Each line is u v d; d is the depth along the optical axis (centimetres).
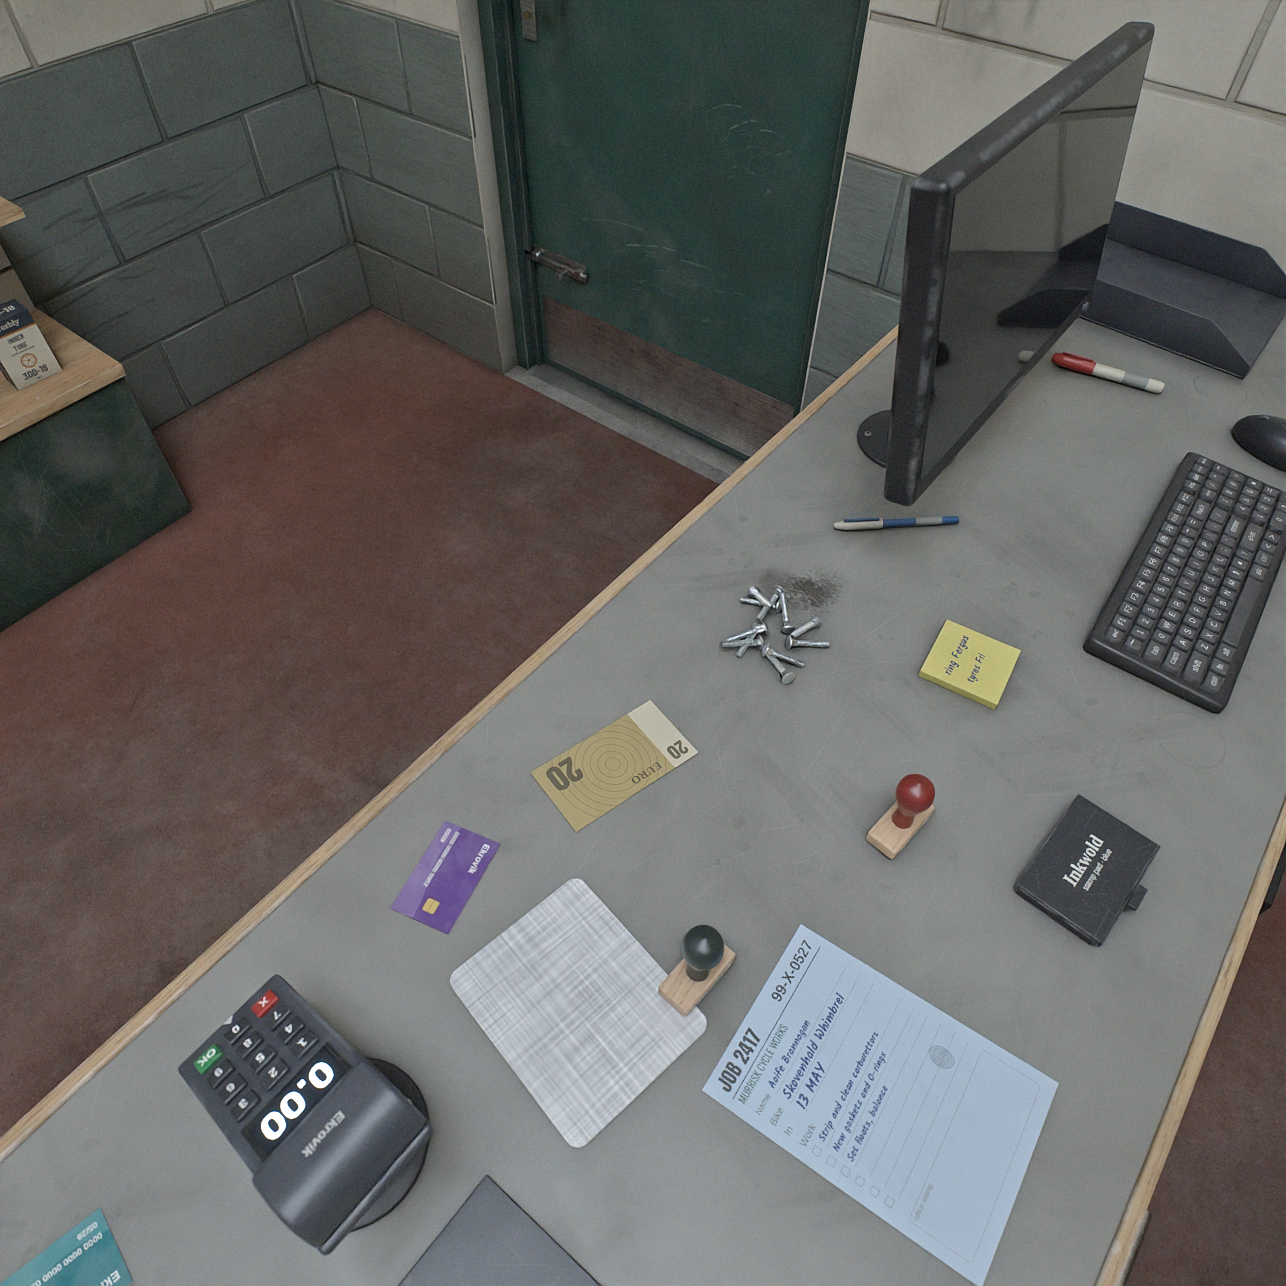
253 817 179.0
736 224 200.8
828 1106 62.9
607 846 75.4
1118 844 73.9
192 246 237.9
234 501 236.9
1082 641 89.4
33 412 189.2
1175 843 75.6
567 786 78.9
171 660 203.7
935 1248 57.5
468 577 219.9
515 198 233.9
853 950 69.9
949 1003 67.4
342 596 216.0
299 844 175.4
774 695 85.2
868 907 72.1
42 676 200.7
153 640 207.3
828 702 84.7
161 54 208.8
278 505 235.9
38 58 190.1
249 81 228.0
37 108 194.6
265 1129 51.6
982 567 95.7
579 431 255.3
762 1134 61.9
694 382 239.8
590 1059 64.7
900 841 73.9
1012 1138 61.6
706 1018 66.7
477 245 243.3
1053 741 82.0
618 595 93.0
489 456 248.4
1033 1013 66.9
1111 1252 57.5
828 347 192.1
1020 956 69.6
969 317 76.9
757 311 212.2
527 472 244.3
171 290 239.3
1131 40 83.5
